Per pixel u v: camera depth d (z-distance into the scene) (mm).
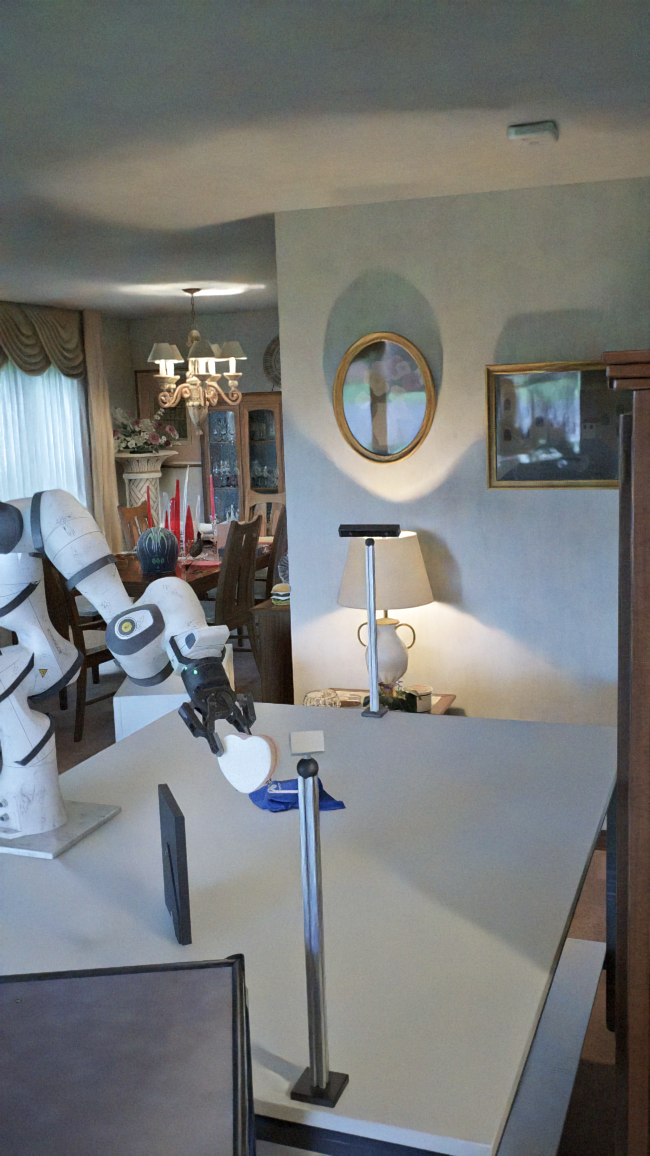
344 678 4496
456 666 4334
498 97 2727
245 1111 1080
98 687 6959
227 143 3110
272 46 2268
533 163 3540
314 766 1376
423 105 2776
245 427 8846
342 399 4292
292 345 4344
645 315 3903
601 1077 2846
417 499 4278
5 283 6397
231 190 3810
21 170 3366
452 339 4137
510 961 1767
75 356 8125
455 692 4352
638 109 2896
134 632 1951
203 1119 1076
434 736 2937
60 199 3861
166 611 1975
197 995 1301
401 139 3139
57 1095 1122
